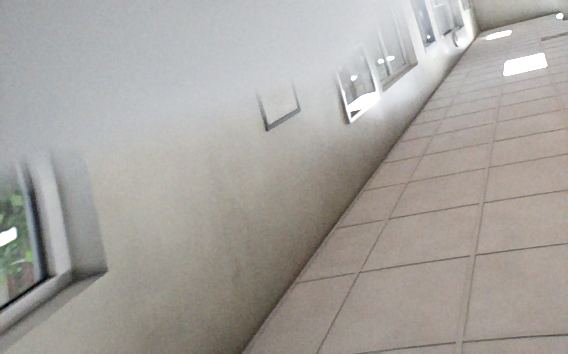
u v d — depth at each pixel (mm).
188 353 2107
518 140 4240
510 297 2204
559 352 1856
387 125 5088
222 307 2323
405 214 3340
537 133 4282
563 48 8468
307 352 2238
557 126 4343
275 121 3097
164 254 2092
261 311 2562
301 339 2339
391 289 2514
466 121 5321
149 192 2095
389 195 3781
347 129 4118
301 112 3459
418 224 3148
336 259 2998
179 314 2100
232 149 2657
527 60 8113
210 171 2459
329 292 2656
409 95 6173
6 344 1615
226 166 2578
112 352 1830
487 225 2891
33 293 1778
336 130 3914
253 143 2844
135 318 1922
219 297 2319
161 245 2089
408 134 5443
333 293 2635
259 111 2982
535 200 3045
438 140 4887
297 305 2626
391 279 2604
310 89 67
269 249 2740
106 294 1839
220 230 2424
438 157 4359
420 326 2179
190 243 2232
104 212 1892
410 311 2298
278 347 2337
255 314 2516
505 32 13825
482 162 3938
